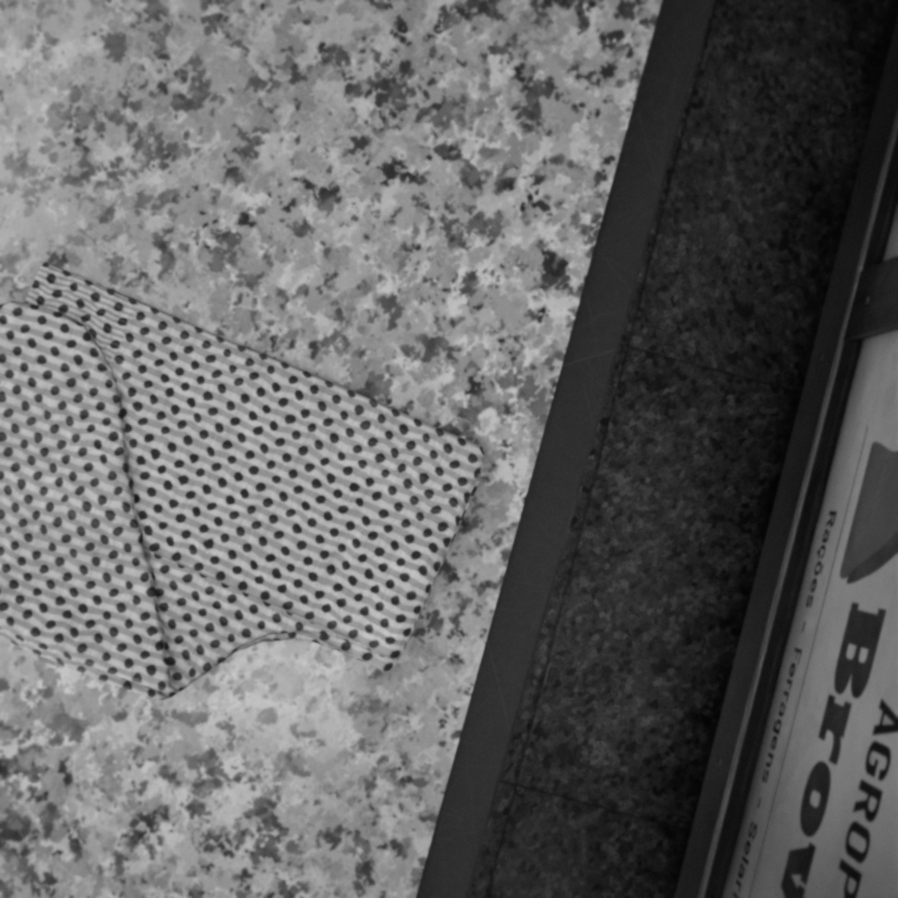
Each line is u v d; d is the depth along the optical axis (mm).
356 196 637
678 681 1386
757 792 1175
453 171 637
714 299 1394
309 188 637
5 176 637
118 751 632
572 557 1389
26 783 632
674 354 1393
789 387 1392
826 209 1395
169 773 632
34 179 637
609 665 1387
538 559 636
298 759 632
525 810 1384
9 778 632
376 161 637
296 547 619
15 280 636
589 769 1385
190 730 632
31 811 631
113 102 637
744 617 1388
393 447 620
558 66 638
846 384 1202
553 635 1387
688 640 1387
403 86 638
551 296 636
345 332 635
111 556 615
